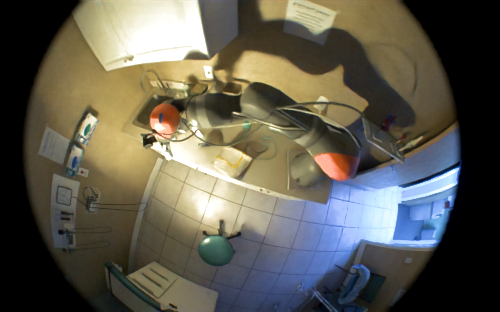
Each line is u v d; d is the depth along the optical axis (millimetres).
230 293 1039
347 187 1589
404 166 573
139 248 1217
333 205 1504
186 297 728
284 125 390
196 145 872
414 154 394
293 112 366
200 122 426
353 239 1244
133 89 905
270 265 1231
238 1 326
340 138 408
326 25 304
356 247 1171
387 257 492
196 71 853
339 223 1389
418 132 336
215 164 804
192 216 1490
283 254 1288
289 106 315
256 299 984
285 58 570
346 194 1549
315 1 220
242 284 1113
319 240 1324
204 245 968
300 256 1256
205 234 1336
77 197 429
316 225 1415
